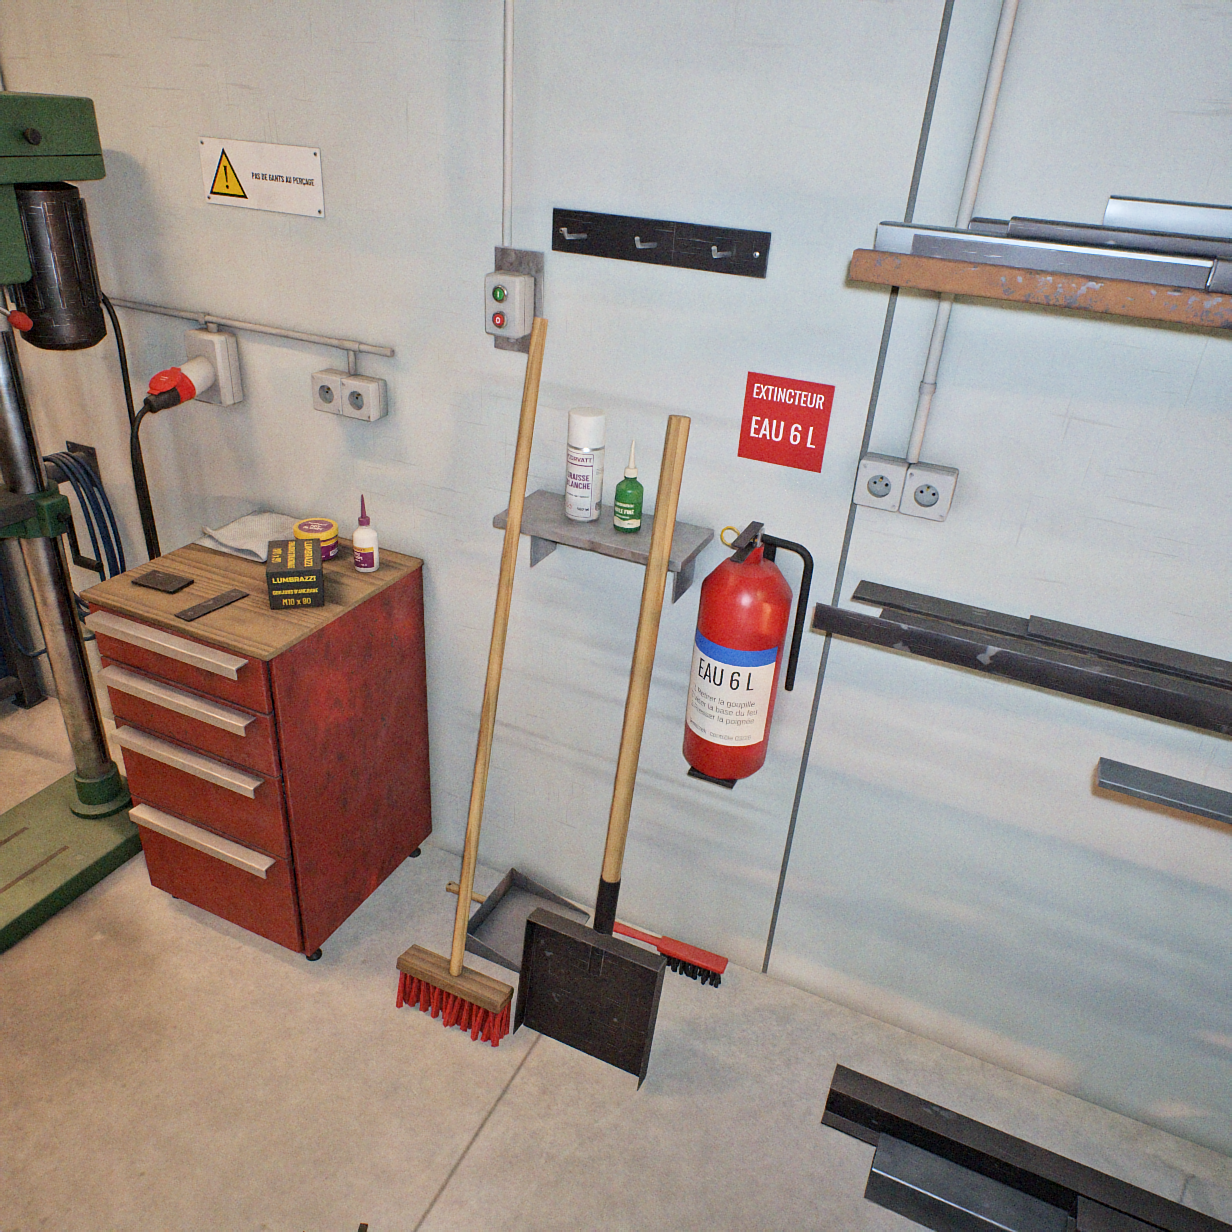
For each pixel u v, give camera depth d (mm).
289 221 1886
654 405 1720
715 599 1643
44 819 2387
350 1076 1893
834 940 2052
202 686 1822
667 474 1564
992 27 1289
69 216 1906
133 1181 1687
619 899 2277
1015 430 1484
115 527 2451
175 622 1783
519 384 1819
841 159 1431
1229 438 1369
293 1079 1879
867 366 1538
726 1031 2042
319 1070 1900
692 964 2144
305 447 2109
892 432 1564
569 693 2080
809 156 1448
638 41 1482
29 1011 1976
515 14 1543
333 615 1850
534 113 1596
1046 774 1695
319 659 1851
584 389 1766
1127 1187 1563
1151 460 1422
